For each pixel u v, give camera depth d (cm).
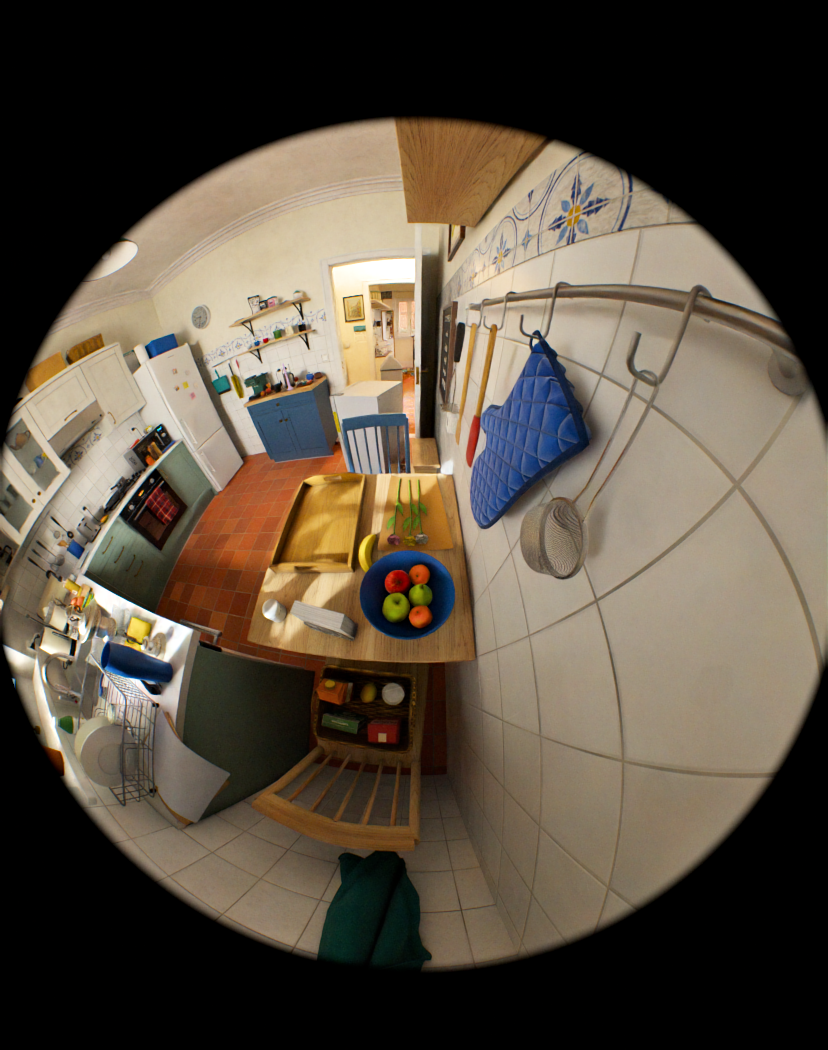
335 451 243.1
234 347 130.3
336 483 91.9
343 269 150.8
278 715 67.2
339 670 70.8
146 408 91.6
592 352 11.7
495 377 36.7
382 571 63.9
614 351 9.3
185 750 19.7
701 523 5.9
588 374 13.3
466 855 20.8
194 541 165.4
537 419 14.7
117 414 58.3
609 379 11.1
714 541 5.0
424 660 52.9
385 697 60.6
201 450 161.3
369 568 60.3
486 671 45.0
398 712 65.6
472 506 37.6
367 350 270.5
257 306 98.0
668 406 6.7
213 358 130.8
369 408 143.6
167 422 114.9
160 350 67.4
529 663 26.7
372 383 158.6
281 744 62.1
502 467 23.3
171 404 104.5
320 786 55.1
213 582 140.1
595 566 16.1
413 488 90.3
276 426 190.2
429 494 88.3
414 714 53.9
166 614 116.5
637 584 11.1
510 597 35.9
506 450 21.7
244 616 126.4
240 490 209.1
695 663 5.1
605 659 13.2
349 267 149.5
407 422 112.9
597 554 15.9
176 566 146.5
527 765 19.7
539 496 26.5
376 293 203.3
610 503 14.1
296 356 159.8
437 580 63.1
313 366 172.9
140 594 97.8
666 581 8.5
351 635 53.4
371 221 54.2
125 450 88.2
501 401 35.8
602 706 11.8
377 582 62.7
